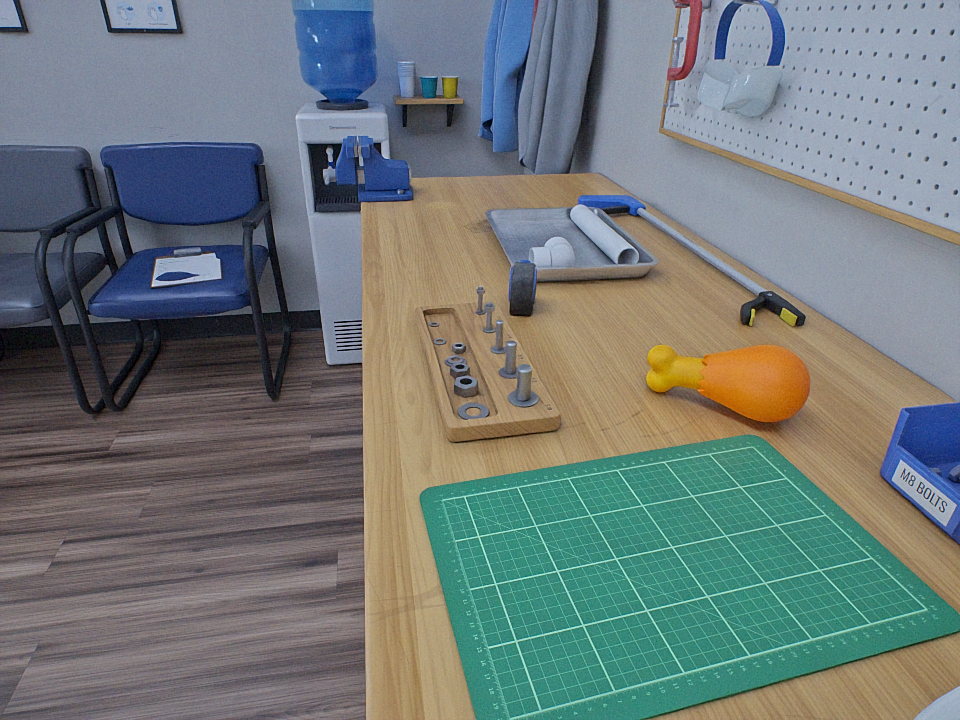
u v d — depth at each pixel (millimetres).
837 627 429
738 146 1047
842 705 383
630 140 1528
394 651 412
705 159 1193
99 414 2184
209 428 2117
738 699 385
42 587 1521
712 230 1187
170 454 1989
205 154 2264
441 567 472
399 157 2493
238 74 2251
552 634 421
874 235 803
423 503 534
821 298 908
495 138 2311
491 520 517
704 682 392
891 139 736
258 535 1682
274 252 2472
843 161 816
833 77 819
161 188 2282
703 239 1208
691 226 1265
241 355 2578
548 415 624
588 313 894
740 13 1008
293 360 2546
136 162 2235
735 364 634
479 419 616
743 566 476
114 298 1974
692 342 816
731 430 640
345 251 2259
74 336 2621
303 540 1668
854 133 791
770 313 901
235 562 1598
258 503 1793
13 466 1927
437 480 565
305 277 2672
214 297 2008
